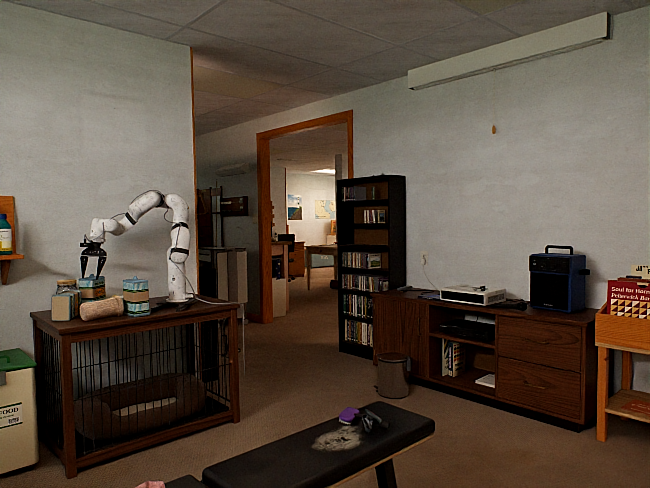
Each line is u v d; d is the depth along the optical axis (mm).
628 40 2742
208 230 6392
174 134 3139
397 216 3883
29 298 2622
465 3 2612
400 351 3478
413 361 3395
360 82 4086
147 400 2843
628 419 2777
